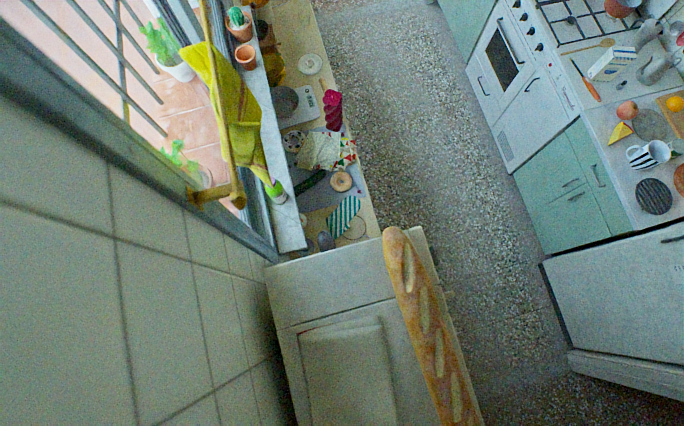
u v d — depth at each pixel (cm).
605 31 164.5
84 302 22.7
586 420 198.4
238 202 43.4
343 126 150.2
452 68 258.4
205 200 45.1
